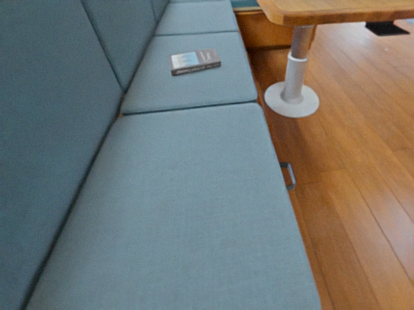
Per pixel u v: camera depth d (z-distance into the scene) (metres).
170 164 0.468
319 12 0.458
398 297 0.636
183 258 0.340
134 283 0.317
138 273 0.325
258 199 0.415
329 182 0.915
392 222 0.794
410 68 1.630
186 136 0.532
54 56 0.417
